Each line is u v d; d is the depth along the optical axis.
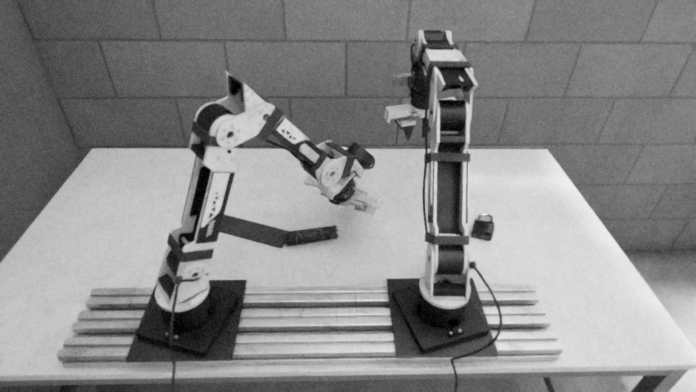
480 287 0.933
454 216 0.824
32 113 1.400
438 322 0.814
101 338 0.817
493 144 1.724
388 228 1.135
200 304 0.787
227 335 0.821
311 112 1.604
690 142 1.760
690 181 1.885
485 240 1.107
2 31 1.273
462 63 0.803
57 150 1.530
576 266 1.042
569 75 1.560
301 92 1.554
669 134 1.732
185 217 0.758
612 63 1.540
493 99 1.605
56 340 0.858
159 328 0.813
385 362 0.830
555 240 1.112
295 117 1.613
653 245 2.121
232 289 0.907
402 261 1.044
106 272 0.998
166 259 0.774
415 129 1.667
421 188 1.275
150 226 1.123
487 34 1.457
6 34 1.289
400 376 0.859
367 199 0.997
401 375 0.857
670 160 1.811
